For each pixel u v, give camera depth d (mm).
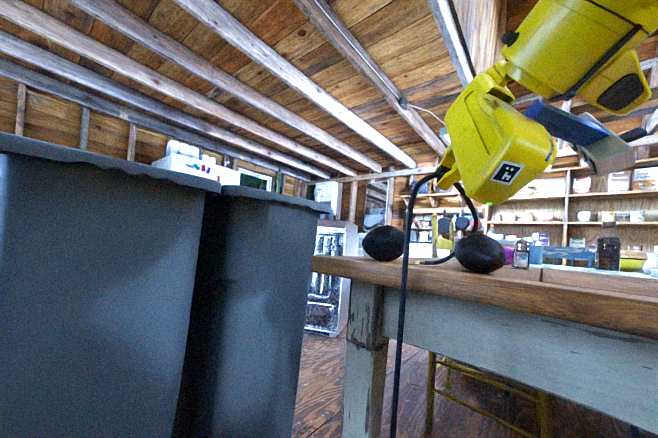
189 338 693
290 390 628
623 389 305
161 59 2286
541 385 345
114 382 404
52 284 358
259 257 551
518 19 2979
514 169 239
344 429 512
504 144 233
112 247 390
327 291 2103
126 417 418
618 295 251
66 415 376
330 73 2241
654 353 294
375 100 2596
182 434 658
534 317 353
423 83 2275
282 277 589
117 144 3337
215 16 1678
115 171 387
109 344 396
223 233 549
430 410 1157
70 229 364
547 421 904
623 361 305
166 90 2520
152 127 3448
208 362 574
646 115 2735
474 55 1992
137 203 406
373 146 3804
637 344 300
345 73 2225
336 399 1257
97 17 1737
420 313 452
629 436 1254
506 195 258
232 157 4424
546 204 3114
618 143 275
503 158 234
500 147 237
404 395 1340
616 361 308
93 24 2018
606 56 215
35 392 358
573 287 287
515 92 3451
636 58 222
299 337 639
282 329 598
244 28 1831
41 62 2373
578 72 224
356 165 4790
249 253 538
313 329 2097
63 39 2040
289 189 5559
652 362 294
